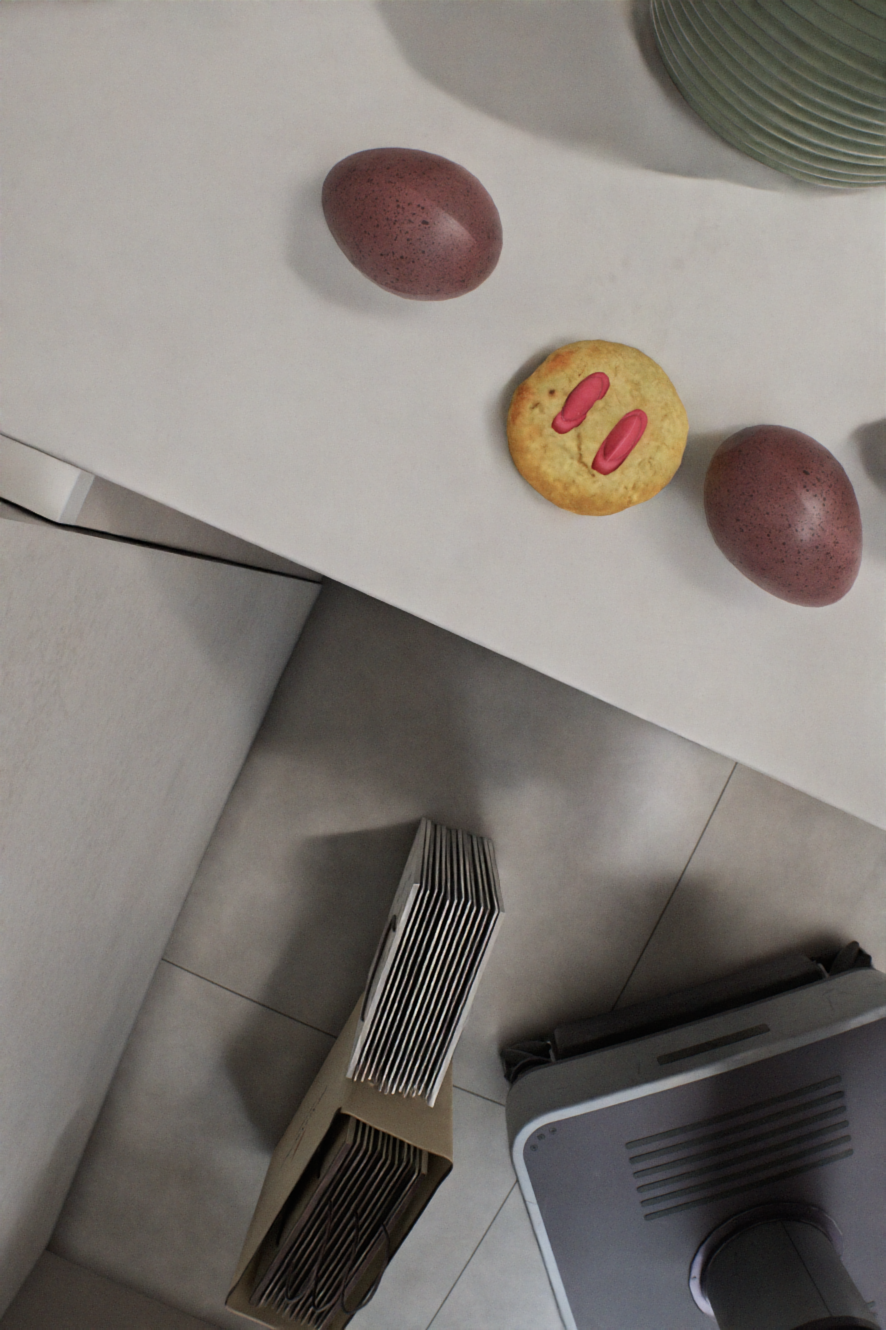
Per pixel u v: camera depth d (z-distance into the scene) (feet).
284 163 1.329
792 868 4.425
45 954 2.288
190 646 2.458
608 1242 3.600
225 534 2.370
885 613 1.355
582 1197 3.588
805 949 4.449
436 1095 3.373
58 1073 3.071
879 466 1.342
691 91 1.221
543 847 4.437
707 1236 3.589
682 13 1.112
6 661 1.367
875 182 1.249
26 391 1.356
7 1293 3.835
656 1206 3.587
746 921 4.444
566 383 1.272
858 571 1.231
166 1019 4.522
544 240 1.330
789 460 1.162
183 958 4.500
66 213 1.338
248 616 3.028
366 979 4.490
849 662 1.360
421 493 1.356
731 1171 3.572
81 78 1.323
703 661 1.364
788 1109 3.548
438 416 1.349
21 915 1.958
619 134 1.317
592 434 1.277
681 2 1.091
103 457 1.360
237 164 1.330
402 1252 4.584
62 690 1.660
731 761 4.398
